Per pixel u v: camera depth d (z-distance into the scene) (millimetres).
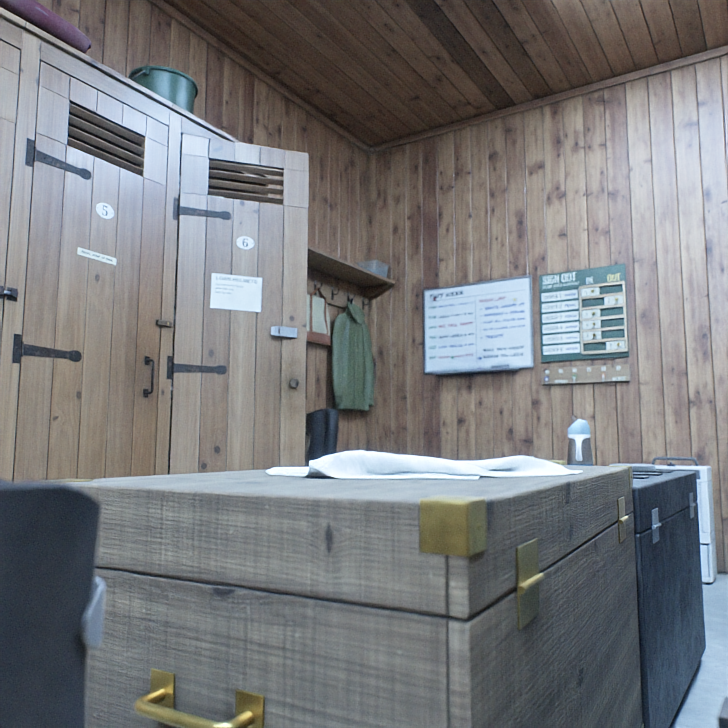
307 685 557
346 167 4725
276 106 4081
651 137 3876
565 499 789
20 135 2034
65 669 319
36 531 309
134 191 2390
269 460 2578
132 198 2380
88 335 2194
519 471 987
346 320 4469
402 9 3396
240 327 2596
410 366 4607
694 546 2001
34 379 2025
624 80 3978
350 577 547
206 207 2604
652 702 1362
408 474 836
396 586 525
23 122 2045
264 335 2626
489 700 522
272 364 2624
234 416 2550
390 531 533
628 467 1276
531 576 638
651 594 1421
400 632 520
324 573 560
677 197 3768
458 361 4398
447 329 4467
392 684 518
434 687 501
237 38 3643
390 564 530
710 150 3695
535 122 4282
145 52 3228
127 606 672
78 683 328
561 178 4149
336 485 707
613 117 4009
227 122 3696
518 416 4146
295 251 2709
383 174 4897
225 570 613
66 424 2107
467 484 730
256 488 659
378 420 4705
